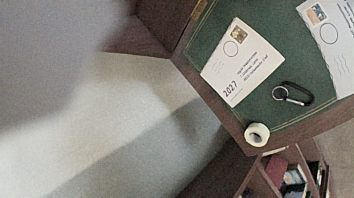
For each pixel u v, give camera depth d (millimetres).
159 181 501
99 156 450
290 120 210
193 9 249
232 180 349
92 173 406
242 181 310
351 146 448
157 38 376
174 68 829
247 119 286
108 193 396
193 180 537
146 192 458
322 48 122
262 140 256
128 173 468
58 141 391
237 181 327
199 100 790
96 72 604
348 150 472
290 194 518
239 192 288
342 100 120
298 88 175
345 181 476
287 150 558
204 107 781
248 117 282
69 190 327
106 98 571
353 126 428
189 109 732
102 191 389
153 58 799
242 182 306
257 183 382
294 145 519
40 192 249
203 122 730
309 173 479
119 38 324
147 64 759
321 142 673
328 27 100
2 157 182
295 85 178
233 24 212
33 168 278
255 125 264
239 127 315
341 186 510
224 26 227
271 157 596
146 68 743
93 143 462
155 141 579
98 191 382
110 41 307
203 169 583
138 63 737
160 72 770
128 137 538
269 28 172
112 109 562
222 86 295
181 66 363
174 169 551
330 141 606
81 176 379
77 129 454
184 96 759
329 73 127
